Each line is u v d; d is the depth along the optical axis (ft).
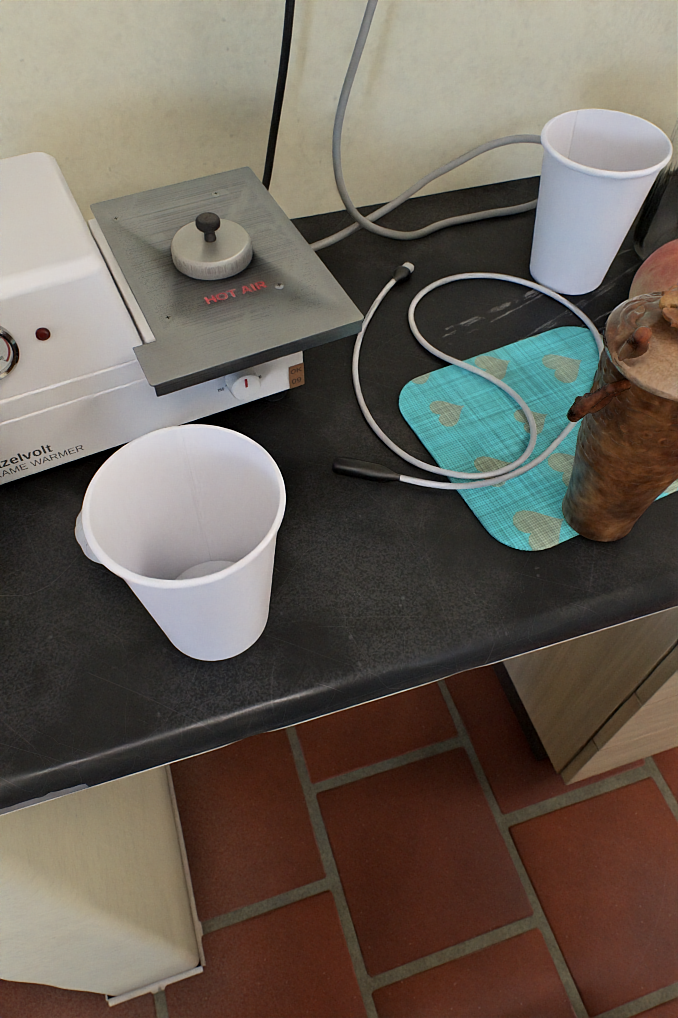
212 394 1.525
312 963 3.261
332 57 1.777
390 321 1.831
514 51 1.905
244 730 1.251
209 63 1.703
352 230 1.964
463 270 1.955
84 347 1.306
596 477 1.283
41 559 1.413
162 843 3.051
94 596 1.366
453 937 3.324
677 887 3.450
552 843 3.560
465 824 3.608
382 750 3.820
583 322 1.833
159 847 2.954
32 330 1.238
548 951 3.295
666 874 3.482
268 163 1.836
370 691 1.292
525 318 1.841
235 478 1.204
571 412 1.145
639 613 1.405
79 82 1.651
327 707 1.283
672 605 1.429
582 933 3.336
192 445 1.164
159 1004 3.174
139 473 1.157
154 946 2.480
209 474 1.213
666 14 1.954
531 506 1.484
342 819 3.619
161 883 2.789
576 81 2.027
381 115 1.931
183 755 1.249
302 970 3.245
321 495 1.508
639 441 1.156
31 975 2.162
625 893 3.433
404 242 2.027
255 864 3.498
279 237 1.534
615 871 3.489
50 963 2.106
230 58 1.708
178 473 1.202
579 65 1.992
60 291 1.210
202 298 1.415
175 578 1.361
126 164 1.826
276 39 1.707
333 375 1.716
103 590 1.373
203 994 3.191
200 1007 3.163
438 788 3.709
